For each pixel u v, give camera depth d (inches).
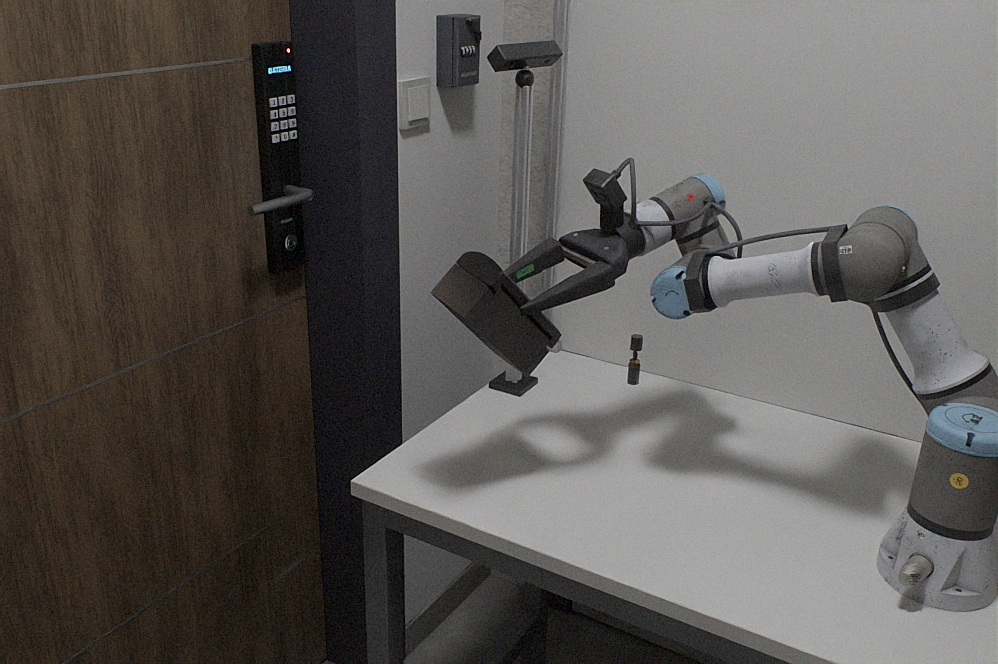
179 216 54.61
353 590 73.68
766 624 39.13
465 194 71.28
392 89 60.16
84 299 50.36
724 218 55.78
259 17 56.38
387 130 60.68
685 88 54.43
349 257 62.30
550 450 52.04
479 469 49.96
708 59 53.19
